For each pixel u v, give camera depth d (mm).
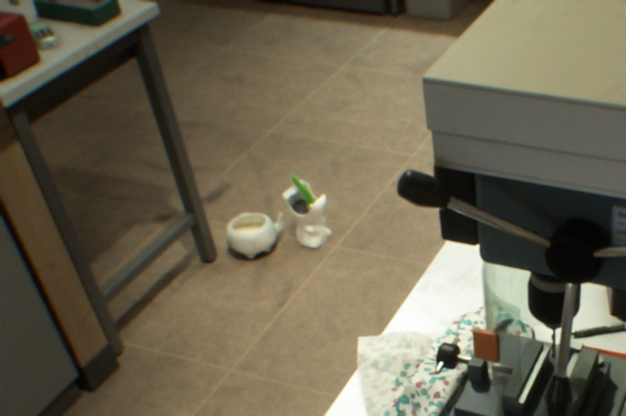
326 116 3480
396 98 3584
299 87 3674
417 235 2863
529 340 804
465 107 538
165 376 2391
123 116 3511
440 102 541
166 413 2287
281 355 2445
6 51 1924
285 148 3298
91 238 2884
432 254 2784
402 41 4001
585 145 527
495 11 608
